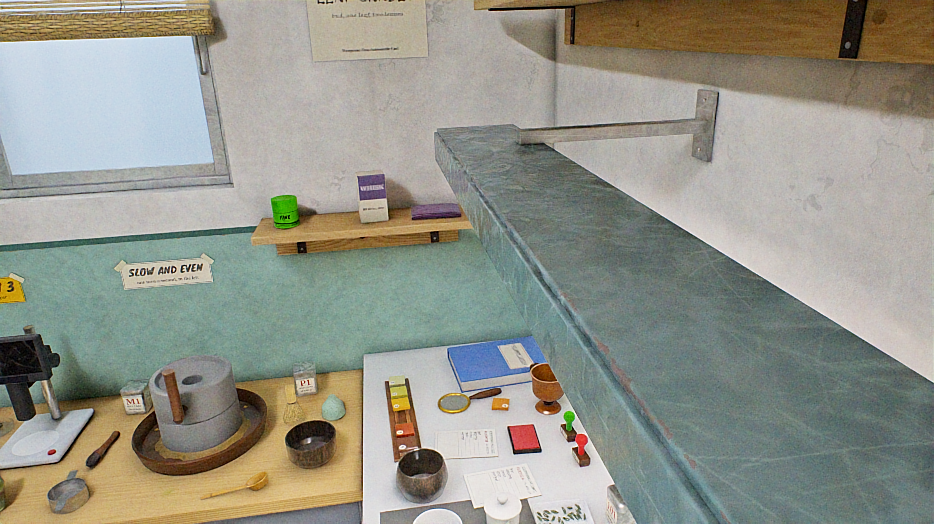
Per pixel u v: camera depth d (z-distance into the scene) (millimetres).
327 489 1409
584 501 1251
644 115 1157
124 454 1554
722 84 892
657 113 1104
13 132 1611
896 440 246
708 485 226
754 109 823
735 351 317
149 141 1670
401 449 1417
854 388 281
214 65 1557
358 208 1740
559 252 464
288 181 1684
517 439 1456
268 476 1458
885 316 634
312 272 1784
